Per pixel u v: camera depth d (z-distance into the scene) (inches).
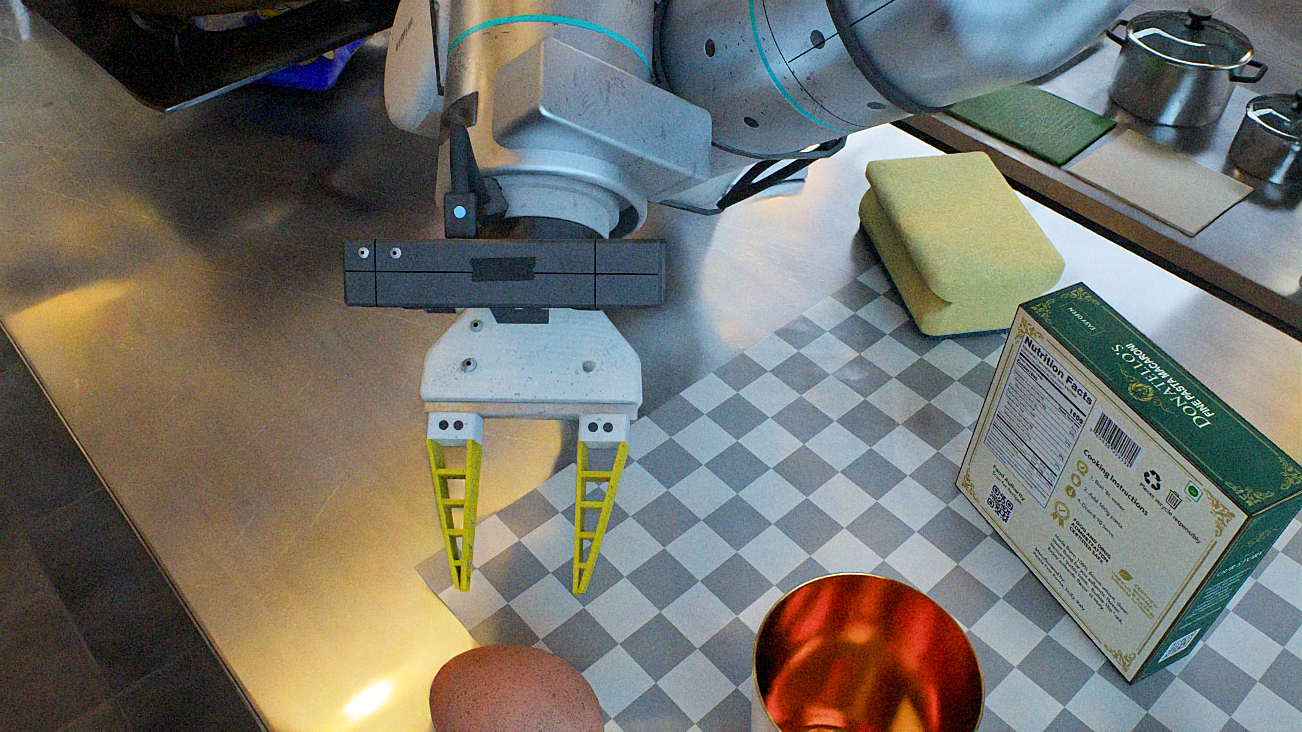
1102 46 83.41
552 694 15.84
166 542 20.41
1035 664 18.73
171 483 21.44
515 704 15.65
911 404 23.21
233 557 20.18
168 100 25.68
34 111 31.33
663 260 15.68
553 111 16.04
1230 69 71.80
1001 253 23.74
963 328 24.36
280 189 28.70
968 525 20.89
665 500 21.23
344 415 22.83
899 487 21.55
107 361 23.91
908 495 21.40
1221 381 23.93
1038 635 19.15
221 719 50.70
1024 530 19.83
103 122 30.95
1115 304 25.77
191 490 21.32
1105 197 68.89
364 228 27.52
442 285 15.53
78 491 60.38
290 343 24.41
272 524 20.75
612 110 16.89
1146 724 17.95
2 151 29.82
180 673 52.39
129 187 28.67
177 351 24.17
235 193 28.54
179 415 22.77
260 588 19.70
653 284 15.29
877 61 16.03
